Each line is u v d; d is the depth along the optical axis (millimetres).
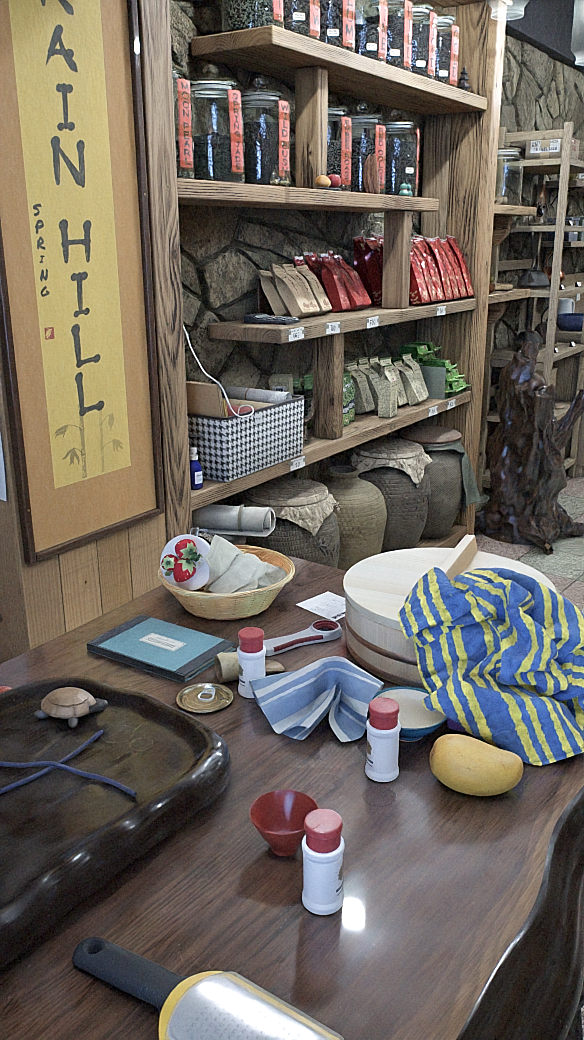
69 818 918
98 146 1806
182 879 892
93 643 1384
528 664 1122
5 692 1148
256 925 832
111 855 868
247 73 2650
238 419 2374
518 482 4000
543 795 1024
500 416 3993
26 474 1773
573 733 1091
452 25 3203
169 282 2061
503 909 851
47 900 802
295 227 2978
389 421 3184
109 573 2063
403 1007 743
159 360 2079
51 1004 747
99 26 1757
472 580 1302
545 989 807
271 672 1304
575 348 4781
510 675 1136
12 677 1305
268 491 2809
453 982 768
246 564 1522
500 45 3409
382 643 1269
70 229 1781
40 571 1880
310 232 3074
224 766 1008
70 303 1813
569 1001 822
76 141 1756
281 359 3048
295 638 1400
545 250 5161
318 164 2617
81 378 1873
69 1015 737
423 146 3689
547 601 1222
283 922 836
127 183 1891
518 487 3998
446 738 1035
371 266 3260
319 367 2843
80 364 1864
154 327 2055
